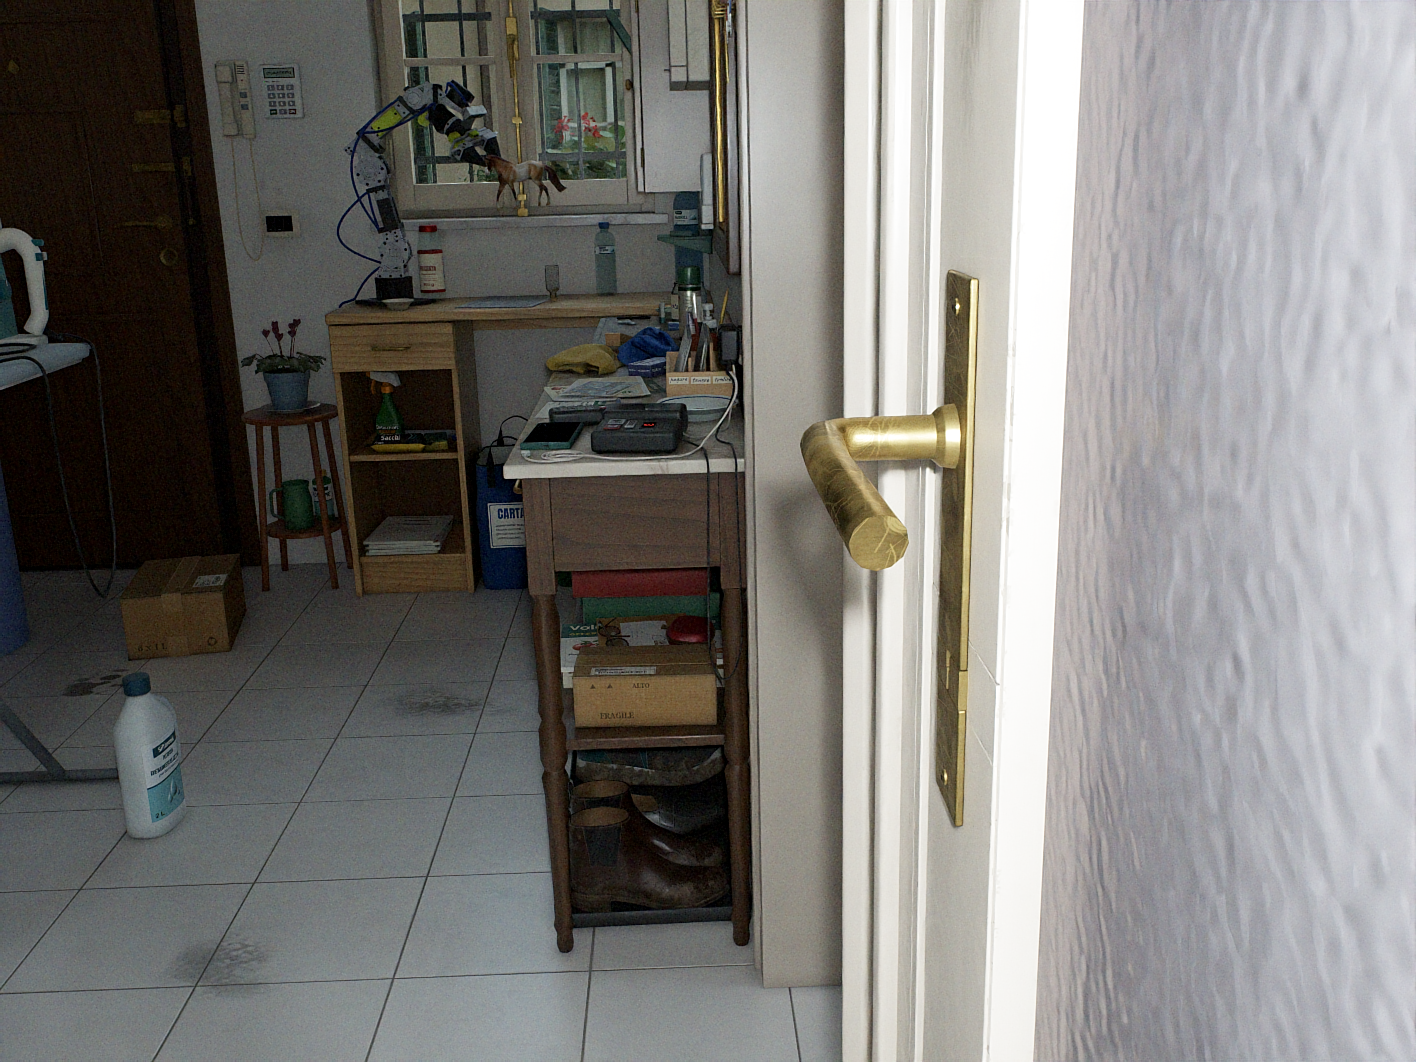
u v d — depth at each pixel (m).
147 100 3.826
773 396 1.764
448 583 3.905
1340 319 0.251
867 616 0.764
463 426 3.782
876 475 0.741
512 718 3.005
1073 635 0.428
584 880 2.197
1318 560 0.262
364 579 3.895
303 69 3.827
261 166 3.896
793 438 1.780
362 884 2.328
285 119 3.862
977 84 0.458
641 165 3.121
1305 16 0.260
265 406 3.922
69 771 2.742
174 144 3.860
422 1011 1.974
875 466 0.740
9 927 2.224
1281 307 0.275
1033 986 0.488
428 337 3.668
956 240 0.500
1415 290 0.225
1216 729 0.315
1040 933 0.480
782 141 1.676
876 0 0.674
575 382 2.526
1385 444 0.236
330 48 3.814
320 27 3.798
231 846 2.470
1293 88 0.266
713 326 2.544
